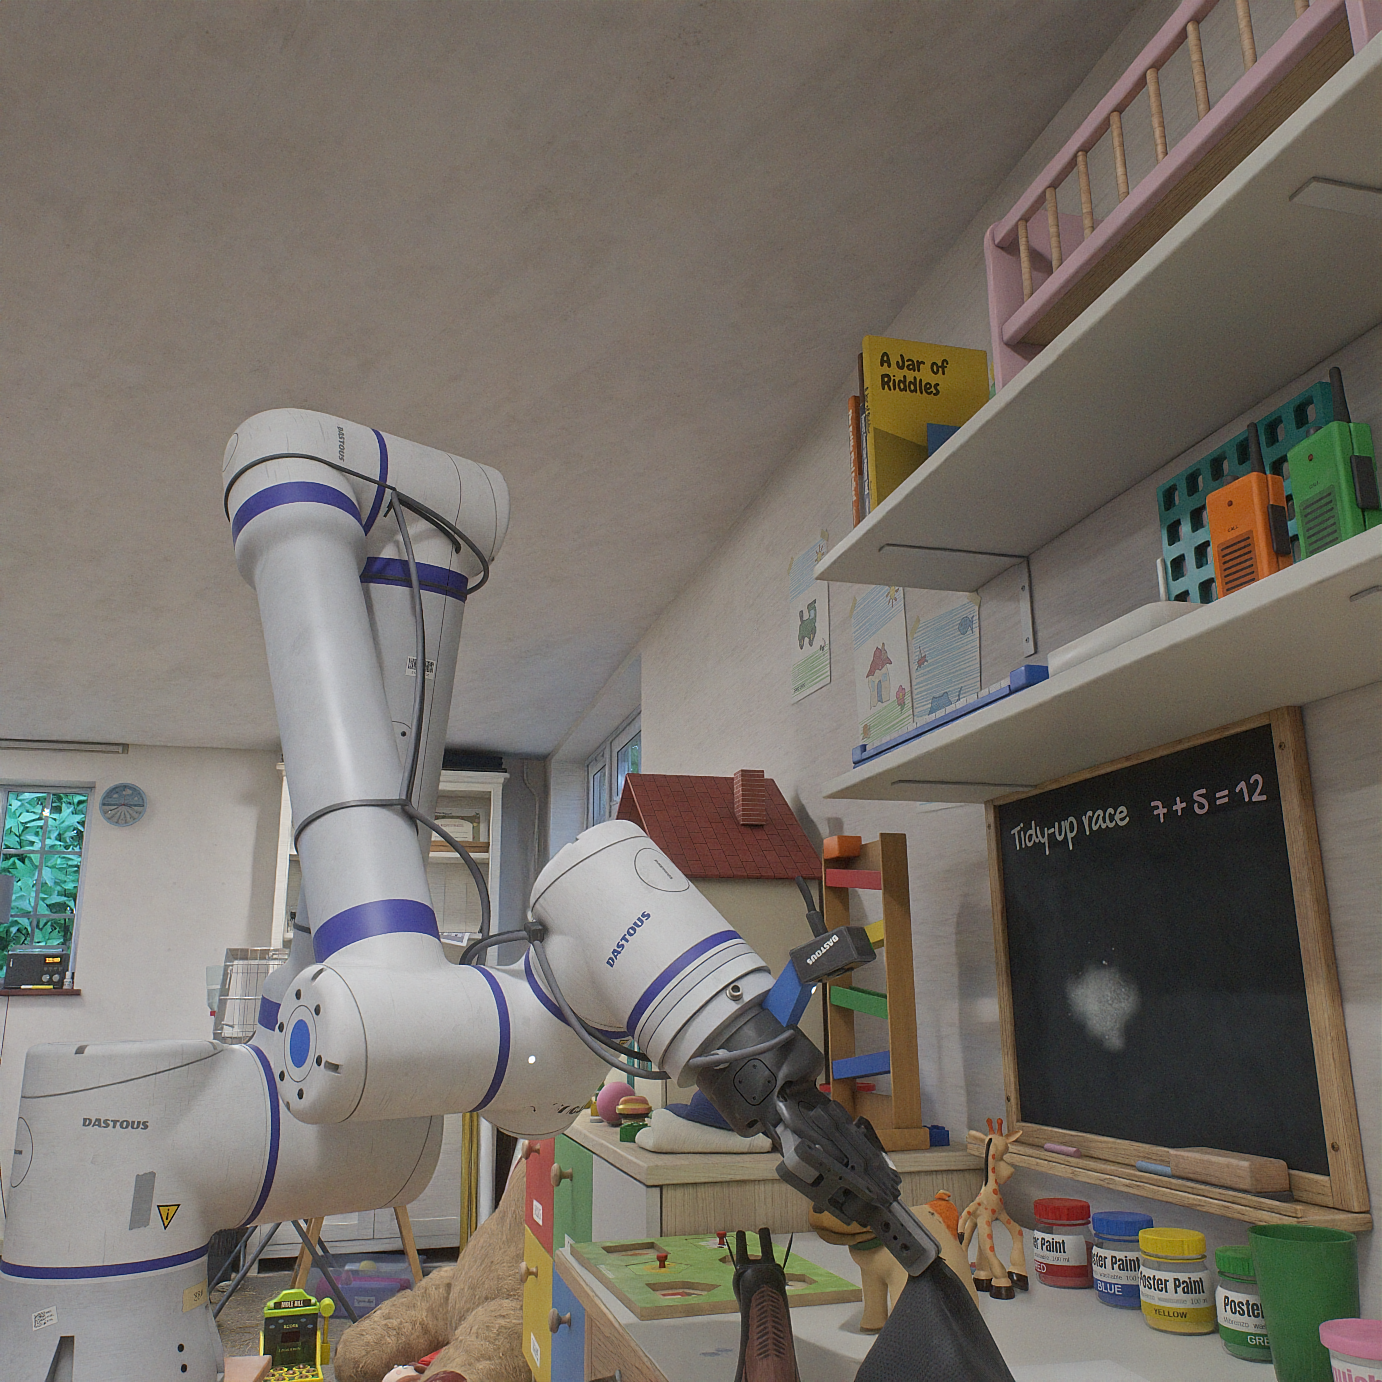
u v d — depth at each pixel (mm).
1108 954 1339
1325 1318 837
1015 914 1533
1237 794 1154
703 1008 771
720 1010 769
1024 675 1166
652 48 1445
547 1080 844
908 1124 1550
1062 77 1498
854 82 1502
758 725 2617
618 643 3862
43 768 5174
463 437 2438
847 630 2154
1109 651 977
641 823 2392
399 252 1834
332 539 1037
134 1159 974
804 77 1493
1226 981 1155
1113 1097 1316
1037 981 1475
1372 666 961
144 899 5154
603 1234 1638
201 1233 1018
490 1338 2808
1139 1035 1278
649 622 3650
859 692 2081
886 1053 1581
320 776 890
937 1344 689
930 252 1847
